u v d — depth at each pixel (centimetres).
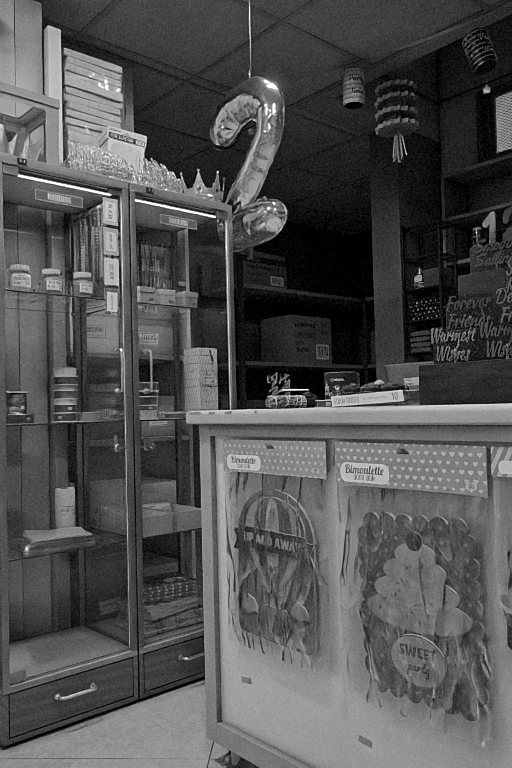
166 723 197.3
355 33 294.2
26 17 238.4
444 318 367.0
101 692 203.3
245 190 246.9
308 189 503.3
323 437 145.3
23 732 187.3
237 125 253.9
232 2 269.1
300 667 152.9
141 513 214.7
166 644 218.9
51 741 188.3
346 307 604.1
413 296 391.4
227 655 172.3
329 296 549.8
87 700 200.2
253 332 560.3
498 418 113.1
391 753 134.1
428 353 381.2
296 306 590.3
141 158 240.0
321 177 477.7
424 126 405.6
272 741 159.8
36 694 190.2
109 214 212.2
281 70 324.6
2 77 231.7
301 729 152.7
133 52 304.2
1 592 184.8
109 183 211.9
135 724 197.2
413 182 395.9
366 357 569.1
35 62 240.0
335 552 145.2
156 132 394.0
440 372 130.5
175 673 220.8
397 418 128.4
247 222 243.0
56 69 242.1
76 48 295.9
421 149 402.6
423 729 128.6
